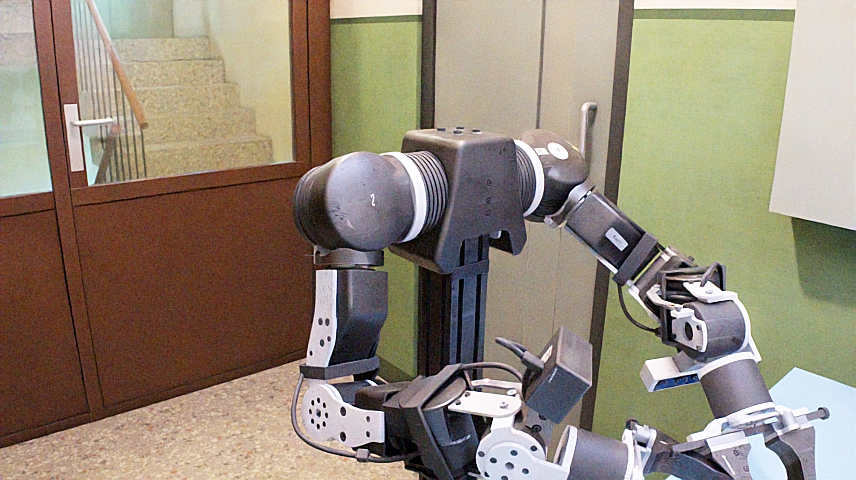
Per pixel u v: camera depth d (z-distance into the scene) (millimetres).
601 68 1632
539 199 822
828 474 816
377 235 667
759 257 1361
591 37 1638
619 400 1730
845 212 1108
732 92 1345
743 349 618
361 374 714
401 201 687
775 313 1351
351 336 666
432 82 2147
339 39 2500
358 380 717
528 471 504
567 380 473
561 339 506
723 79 1356
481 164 734
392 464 2123
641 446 554
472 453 577
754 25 1280
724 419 568
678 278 678
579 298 1822
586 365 491
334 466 2103
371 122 2424
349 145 2570
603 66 1627
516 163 770
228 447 2183
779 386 1051
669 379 658
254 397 2509
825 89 1098
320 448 608
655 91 1492
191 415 2366
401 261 2425
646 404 1661
